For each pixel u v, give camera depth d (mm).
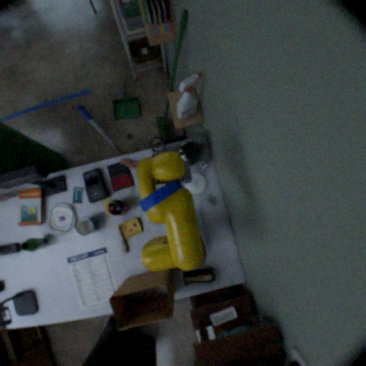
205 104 990
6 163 1260
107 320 1889
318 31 251
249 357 645
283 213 500
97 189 1063
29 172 824
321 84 280
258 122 513
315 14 243
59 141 2120
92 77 2205
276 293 661
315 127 320
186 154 973
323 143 311
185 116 1056
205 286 1040
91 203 1105
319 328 426
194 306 1198
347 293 320
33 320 1031
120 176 1107
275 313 707
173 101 1103
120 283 1050
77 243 1080
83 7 2344
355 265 293
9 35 2332
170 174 519
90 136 2118
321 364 428
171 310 844
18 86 2220
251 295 1003
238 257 1054
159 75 2188
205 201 1093
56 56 2256
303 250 444
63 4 2365
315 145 331
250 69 476
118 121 2130
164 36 1225
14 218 1103
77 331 1879
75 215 1098
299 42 295
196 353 652
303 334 512
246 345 651
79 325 1886
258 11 369
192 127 1542
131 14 1537
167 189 516
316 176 348
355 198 272
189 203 516
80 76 2211
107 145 2102
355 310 302
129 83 2184
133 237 1078
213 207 1089
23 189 1122
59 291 1050
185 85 828
